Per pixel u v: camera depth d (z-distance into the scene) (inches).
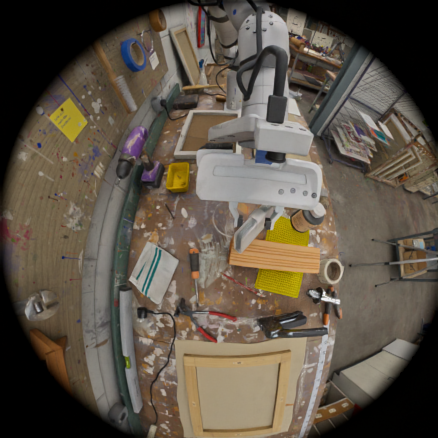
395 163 47.12
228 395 13.37
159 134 23.83
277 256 12.86
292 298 17.39
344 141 53.77
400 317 43.14
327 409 22.79
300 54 57.14
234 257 12.80
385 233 56.25
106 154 11.91
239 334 16.15
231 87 20.14
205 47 44.08
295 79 80.71
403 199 63.60
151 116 20.97
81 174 9.17
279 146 2.97
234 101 23.09
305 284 17.85
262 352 15.40
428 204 65.56
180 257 18.56
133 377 12.54
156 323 16.17
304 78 82.35
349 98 41.36
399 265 45.16
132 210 18.95
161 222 19.69
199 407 12.06
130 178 18.89
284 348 15.49
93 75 6.42
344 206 59.19
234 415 12.12
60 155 6.55
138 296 17.00
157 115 22.26
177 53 22.01
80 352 7.15
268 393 13.37
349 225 56.75
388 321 43.42
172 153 22.81
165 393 13.04
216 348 15.52
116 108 11.21
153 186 20.09
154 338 15.57
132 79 11.68
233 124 4.97
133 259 18.26
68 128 6.49
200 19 22.65
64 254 7.87
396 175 55.95
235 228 19.67
